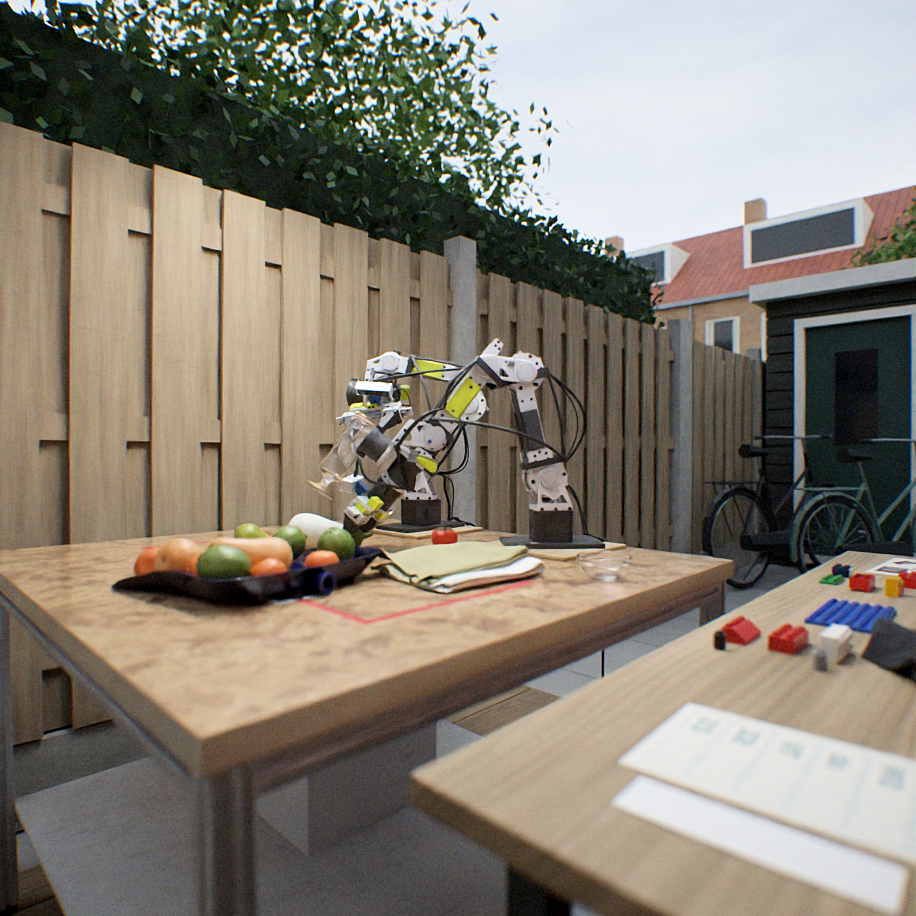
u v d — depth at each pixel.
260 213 1.969
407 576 0.986
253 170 2.158
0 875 1.206
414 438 1.245
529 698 2.397
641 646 3.080
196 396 1.827
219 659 0.607
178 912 0.951
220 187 2.071
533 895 0.463
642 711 0.587
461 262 2.615
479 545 1.112
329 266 2.182
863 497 4.806
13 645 1.495
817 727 0.548
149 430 1.746
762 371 5.482
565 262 3.562
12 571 1.035
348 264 2.221
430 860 1.089
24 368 1.509
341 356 2.203
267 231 2.029
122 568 1.075
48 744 1.558
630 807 0.422
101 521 1.641
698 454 4.465
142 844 1.120
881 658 0.706
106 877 1.026
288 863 1.076
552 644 0.751
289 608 0.810
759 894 0.337
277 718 0.484
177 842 1.129
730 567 1.169
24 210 1.503
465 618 0.766
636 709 0.592
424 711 0.619
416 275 2.511
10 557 1.172
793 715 0.574
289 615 0.775
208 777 0.455
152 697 0.510
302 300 2.085
